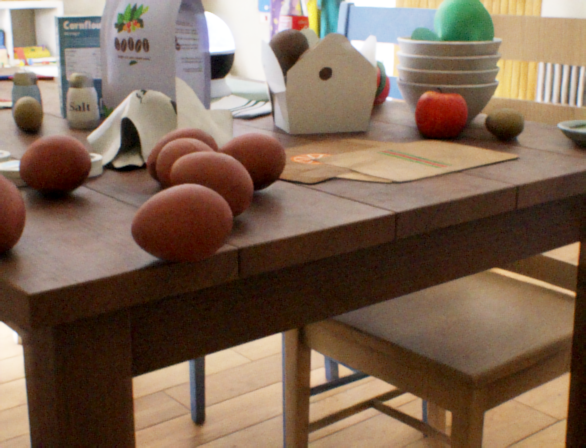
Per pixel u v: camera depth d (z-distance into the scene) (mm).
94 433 715
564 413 2054
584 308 1224
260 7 6093
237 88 1703
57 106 1488
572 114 1476
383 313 1415
